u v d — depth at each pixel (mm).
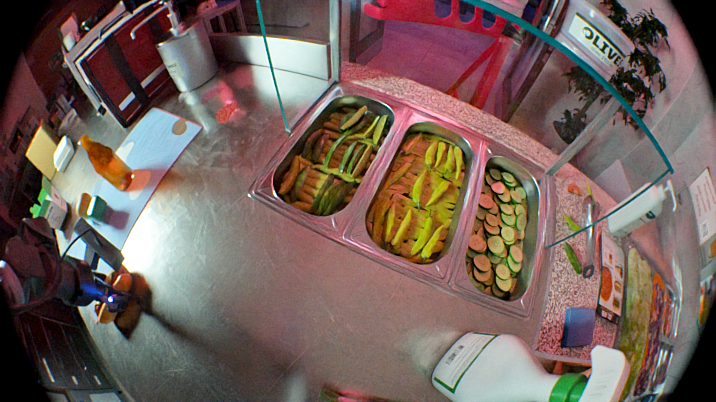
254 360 258
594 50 113
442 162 458
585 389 58
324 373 259
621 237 363
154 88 500
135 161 398
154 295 277
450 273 329
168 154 408
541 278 325
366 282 322
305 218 360
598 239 361
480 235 398
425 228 385
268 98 487
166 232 332
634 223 287
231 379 238
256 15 2091
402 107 483
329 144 473
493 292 350
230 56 559
